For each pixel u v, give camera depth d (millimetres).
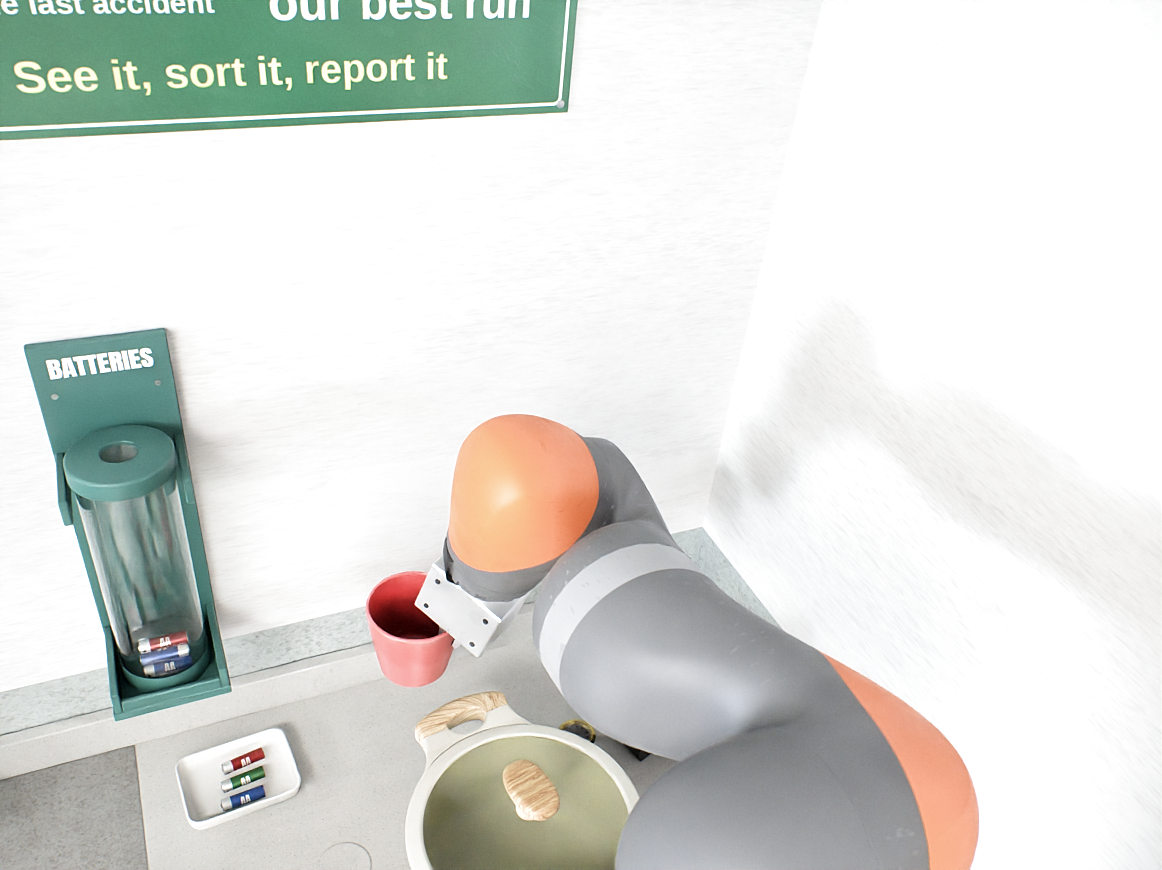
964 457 959
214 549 1126
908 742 564
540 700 1343
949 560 1003
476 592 917
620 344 1194
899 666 1106
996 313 892
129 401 963
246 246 932
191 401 1004
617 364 1211
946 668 1036
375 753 1252
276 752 1235
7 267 856
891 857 512
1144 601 805
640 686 642
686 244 1145
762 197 1149
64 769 1193
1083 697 879
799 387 1186
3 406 927
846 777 529
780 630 656
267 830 1155
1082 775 895
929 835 525
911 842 519
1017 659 943
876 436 1073
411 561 1266
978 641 986
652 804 543
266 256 946
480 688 1350
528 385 1173
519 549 826
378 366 1071
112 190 854
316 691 1307
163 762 1213
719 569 1445
